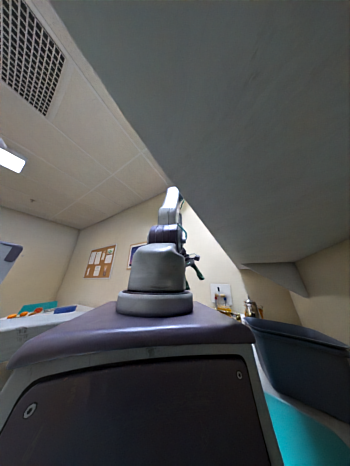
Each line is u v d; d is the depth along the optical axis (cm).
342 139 11.9
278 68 8.3
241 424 10.0
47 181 196.2
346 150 12.8
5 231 266.2
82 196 223.8
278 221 25.2
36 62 99.8
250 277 103.0
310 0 7.1
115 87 8.8
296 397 35.3
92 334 10.2
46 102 115.5
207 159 12.9
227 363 10.9
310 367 35.8
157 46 7.6
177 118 9.9
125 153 146.9
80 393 9.1
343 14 7.5
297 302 79.1
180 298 15.4
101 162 159.4
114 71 8.3
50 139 140.7
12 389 9.1
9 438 8.4
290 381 36.1
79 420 8.8
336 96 9.6
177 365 10.3
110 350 9.9
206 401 9.9
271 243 38.6
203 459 9.2
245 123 10.3
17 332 12.7
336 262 39.8
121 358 10.1
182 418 9.5
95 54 8.0
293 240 35.6
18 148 154.4
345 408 33.5
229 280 110.7
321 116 10.4
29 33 92.0
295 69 8.4
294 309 85.8
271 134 11.0
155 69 8.1
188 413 9.6
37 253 292.4
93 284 234.8
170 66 8.0
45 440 8.5
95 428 8.8
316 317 61.3
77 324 11.8
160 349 10.6
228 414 10.0
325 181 16.0
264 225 27.0
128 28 7.3
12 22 90.8
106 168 167.1
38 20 88.3
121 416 9.0
